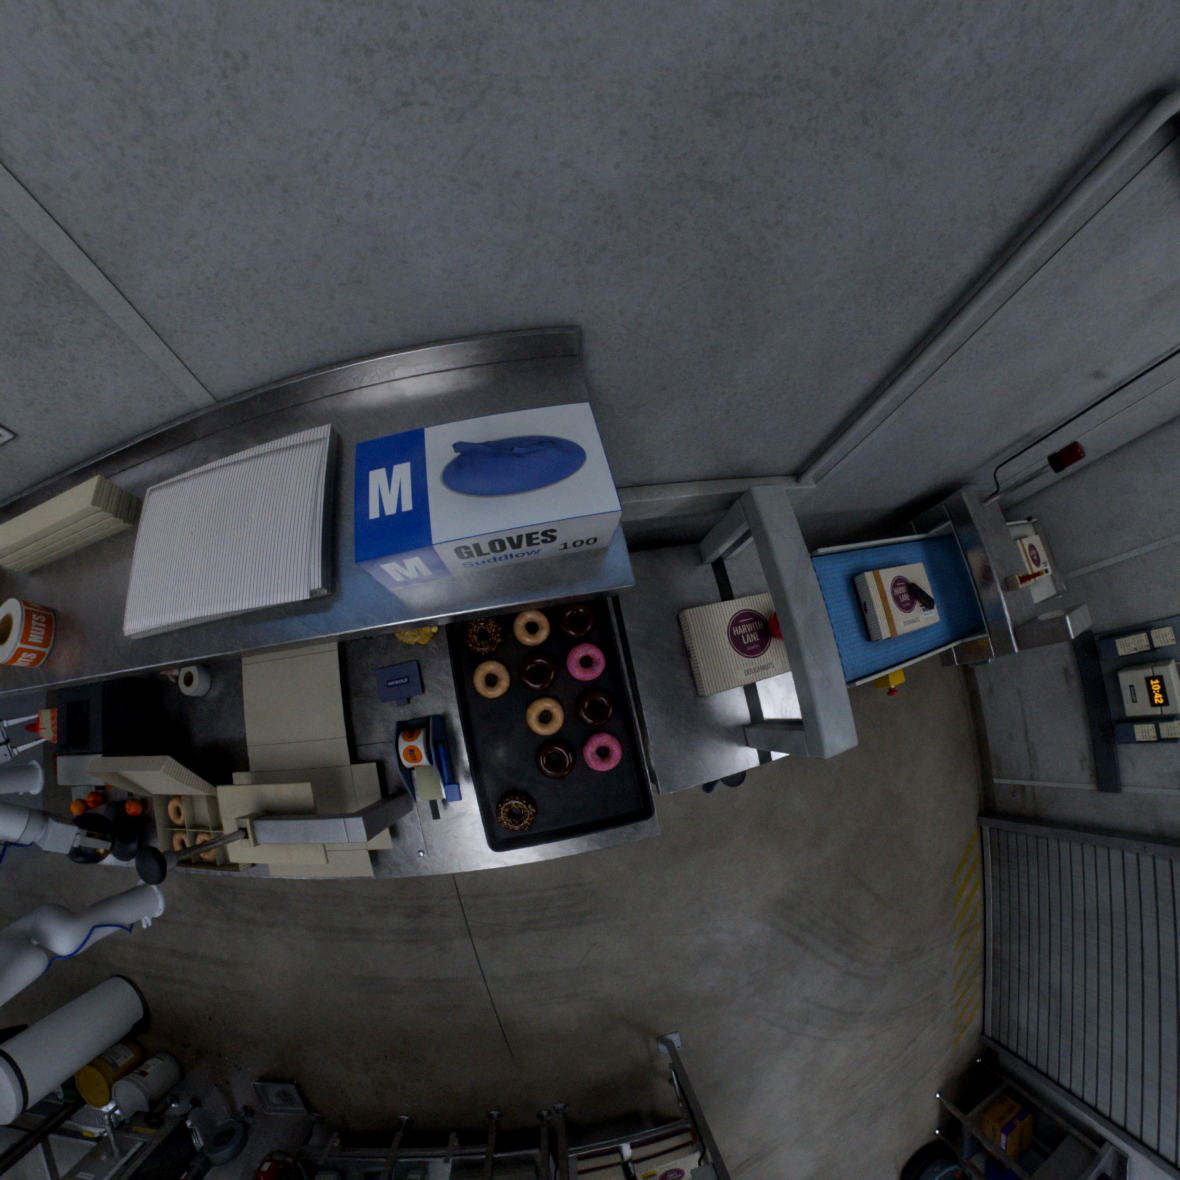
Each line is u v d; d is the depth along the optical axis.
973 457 0.942
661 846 1.680
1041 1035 0.988
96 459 0.309
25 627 0.235
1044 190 0.191
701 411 0.641
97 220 0.121
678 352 0.498
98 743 0.549
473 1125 1.082
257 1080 0.960
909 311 0.416
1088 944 0.933
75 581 0.300
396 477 0.309
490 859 0.826
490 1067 1.229
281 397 0.381
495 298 0.365
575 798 0.887
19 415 0.201
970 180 0.208
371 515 0.298
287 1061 1.045
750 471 0.885
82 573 0.305
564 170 0.238
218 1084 0.892
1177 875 0.644
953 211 0.249
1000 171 0.189
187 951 1.133
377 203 0.224
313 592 0.337
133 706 0.682
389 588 0.356
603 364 0.502
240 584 0.317
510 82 0.156
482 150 0.206
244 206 0.176
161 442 0.347
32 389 0.191
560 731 0.926
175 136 0.107
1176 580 0.779
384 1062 1.153
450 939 1.441
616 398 0.577
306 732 0.806
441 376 0.432
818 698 0.678
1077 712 1.276
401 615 0.353
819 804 1.800
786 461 0.859
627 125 0.202
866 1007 1.450
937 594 1.193
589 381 0.531
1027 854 1.444
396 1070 1.147
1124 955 0.751
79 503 0.262
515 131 0.196
